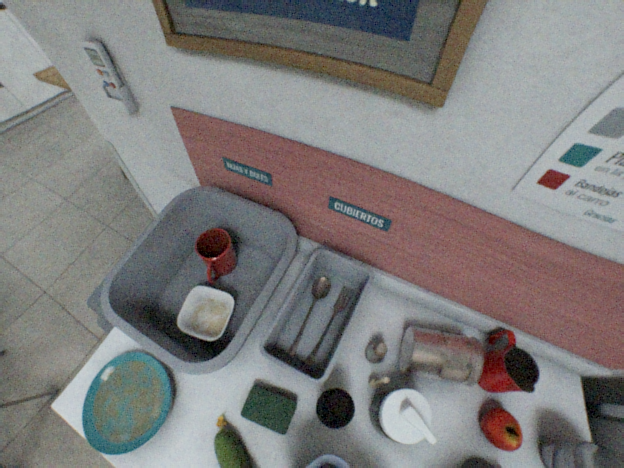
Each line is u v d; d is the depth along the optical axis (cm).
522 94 23.9
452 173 35.2
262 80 38.2
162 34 38.9
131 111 56.9
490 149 29.9
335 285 65.7
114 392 50.9
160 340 48.1
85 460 111.6
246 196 64.6
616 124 22.1
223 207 64.7
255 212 60.4
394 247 52.9
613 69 20.1
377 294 64.6
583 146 24.3
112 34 43.5
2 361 135.2
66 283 161.7
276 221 58.8
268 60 32.9
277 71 35.9
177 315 61.5
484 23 21.4
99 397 49.9
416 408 42.7
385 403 43.4
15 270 166.9
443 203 39.1
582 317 41.1
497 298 48.7
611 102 21.2
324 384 53.8
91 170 221.7
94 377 53.5
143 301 58.6
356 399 52.0
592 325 41.4
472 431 47.6
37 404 123.8
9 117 258.1
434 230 44.2
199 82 43.9
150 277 59.9
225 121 48.2
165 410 48.4
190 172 69.9
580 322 42.2
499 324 53.5
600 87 21.0
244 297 64.1
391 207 45.2
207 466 45.3
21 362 134.7
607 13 18.4
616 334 40.4
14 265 169.1
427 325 60.0
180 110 51.1
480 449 45.9
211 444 47.4
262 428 49.2
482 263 44.0
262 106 42.2
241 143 50.7
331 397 43.4
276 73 36.3
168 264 64.1
